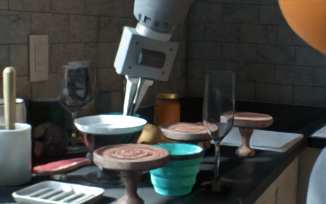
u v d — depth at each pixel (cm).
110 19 169.8
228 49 224.7
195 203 92.7
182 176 94.8
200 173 111.6
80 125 99.1
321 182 49.0
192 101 216.3
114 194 95.8
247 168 117.1
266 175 112.2
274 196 133.9
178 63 222.3
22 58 132.9
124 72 109.0
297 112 199.0
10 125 99.2
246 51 222.4
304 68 215.9
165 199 94.2
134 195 87.4
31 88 137.0
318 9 42.6
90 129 98.2
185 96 230.5
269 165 120.4
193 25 228.3
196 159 95.5
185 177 95.4
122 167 81.5
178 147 103.2
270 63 219.9
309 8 43.2
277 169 120.6
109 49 170.5
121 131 98.8
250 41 221.5
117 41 174.8
